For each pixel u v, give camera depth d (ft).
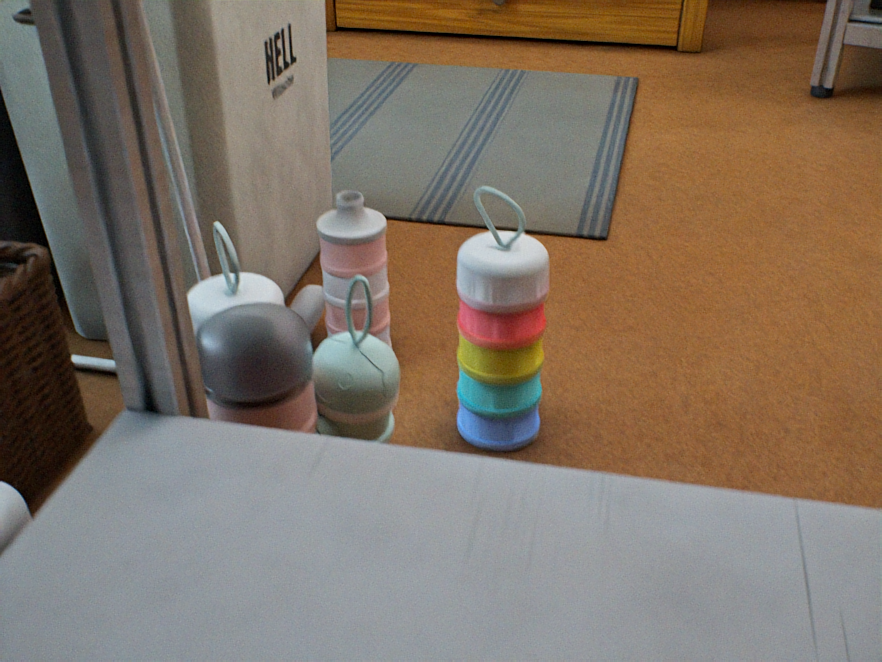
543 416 3.054
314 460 1.717
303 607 1.426
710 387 3.185
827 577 1.470
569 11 6.619
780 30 7.060
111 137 1.535
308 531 1.563
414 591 1.451
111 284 1.698
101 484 1.665
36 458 2.719
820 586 1.454
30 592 1.454
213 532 1.562
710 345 3.405
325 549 1.528
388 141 5.103
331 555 1.516
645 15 6.515
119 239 1.674
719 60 6.413
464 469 1.693
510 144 5.054
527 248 2.658
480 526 1.570
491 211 4.338
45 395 2.957
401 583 1.465
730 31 7.045
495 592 1.448
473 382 2.811
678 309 3.621
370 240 3.045
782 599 1.433
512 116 5.429
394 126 5.301
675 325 3.523
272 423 2.193
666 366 3.293
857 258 3.966
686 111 5.541
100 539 1.550
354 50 6.677
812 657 1.342
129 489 1.653
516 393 2.802
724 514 1.590
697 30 6.471
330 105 5.613
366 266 3.093
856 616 1.404
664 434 2.972
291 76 3.419
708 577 1.471
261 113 3.196
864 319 3.550
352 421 2.365
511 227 4.197
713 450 2.903
